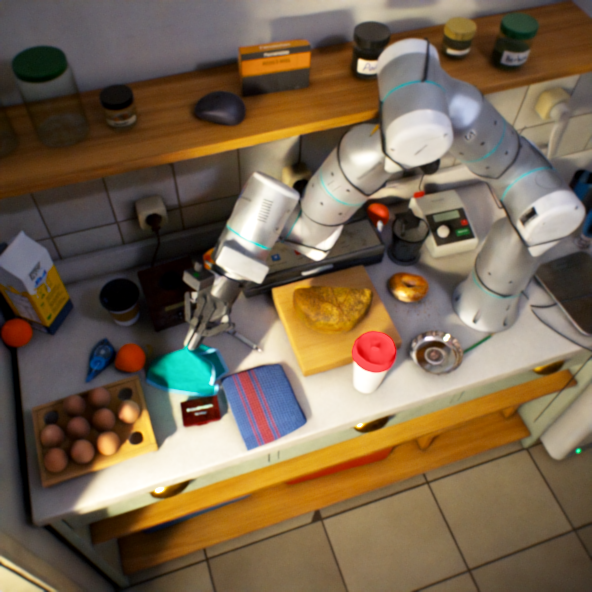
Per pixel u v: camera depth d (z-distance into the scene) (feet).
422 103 2.942
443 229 5.089
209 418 4.250
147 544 6.279
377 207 5.221
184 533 6.346
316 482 6.671
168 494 4.346
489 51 4.019
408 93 2.982
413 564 6.499
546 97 5.073
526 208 3.759
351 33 4.039
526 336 4.728
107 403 4.166
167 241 4.955
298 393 4.425
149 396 4.399
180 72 3.853
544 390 5.904
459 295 4.854
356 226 5.046
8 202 4.224
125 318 4.618
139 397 4.246
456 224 5.168
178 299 4.497
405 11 4.040
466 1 4.134
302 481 6.645
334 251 4.888
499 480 7.035
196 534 6.342
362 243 4.940
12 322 4.509
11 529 3.685
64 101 3.672
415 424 5.686
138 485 4.025
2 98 3.607
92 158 3.384
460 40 3.828
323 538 6.644
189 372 4.265
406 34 4.125
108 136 3.492
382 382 4.484
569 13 4.298
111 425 4.066
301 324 4.617
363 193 3.414
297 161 4.819
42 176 3.298
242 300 4.899
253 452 4.172
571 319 4.761
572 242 5.291
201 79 3.812
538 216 3.687
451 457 6.851
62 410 4.189
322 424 4.288
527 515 6.808
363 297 4.480
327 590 6.343
